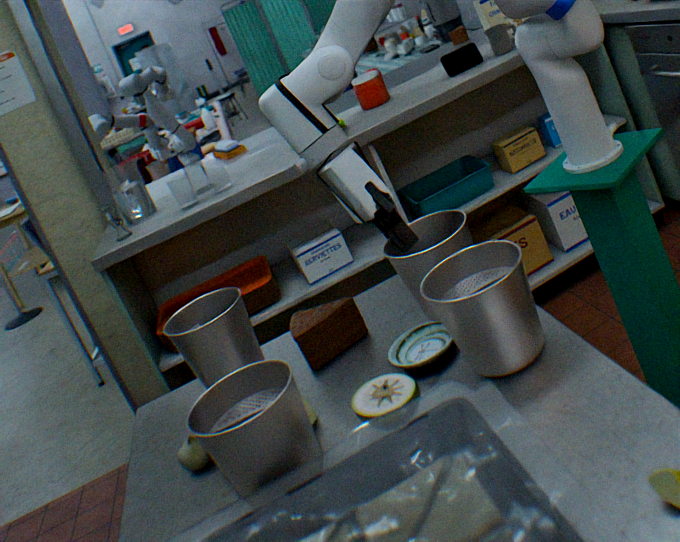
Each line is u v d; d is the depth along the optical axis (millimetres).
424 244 1062
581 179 1338
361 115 2589
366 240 2550
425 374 871
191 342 974
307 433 735
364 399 787
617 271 1405
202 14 17354
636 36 2456
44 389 3521
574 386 733
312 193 2736
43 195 2445
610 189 1350
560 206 2643
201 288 2479
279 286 2431
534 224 2607
